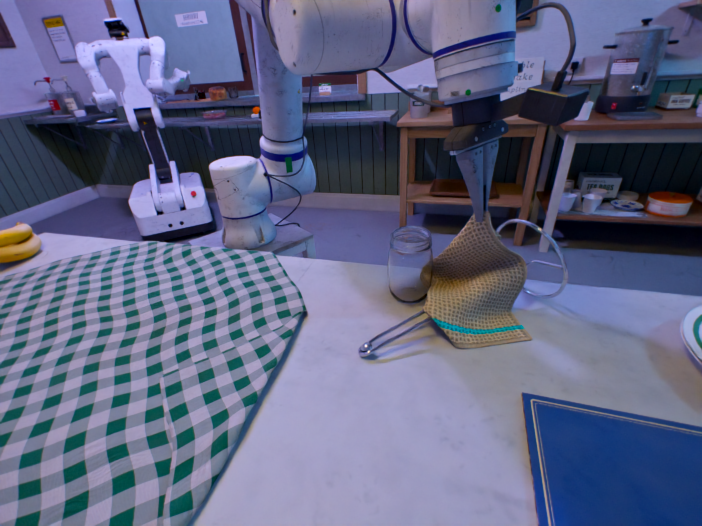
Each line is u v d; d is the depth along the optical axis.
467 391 0.463
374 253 2.324
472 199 0.517
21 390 0.518
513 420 0.423
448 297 0.556
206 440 0.424
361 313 0.619
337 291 0.683
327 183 2.978
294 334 0.584
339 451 0.404
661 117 1.726
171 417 0.457
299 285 0.711
